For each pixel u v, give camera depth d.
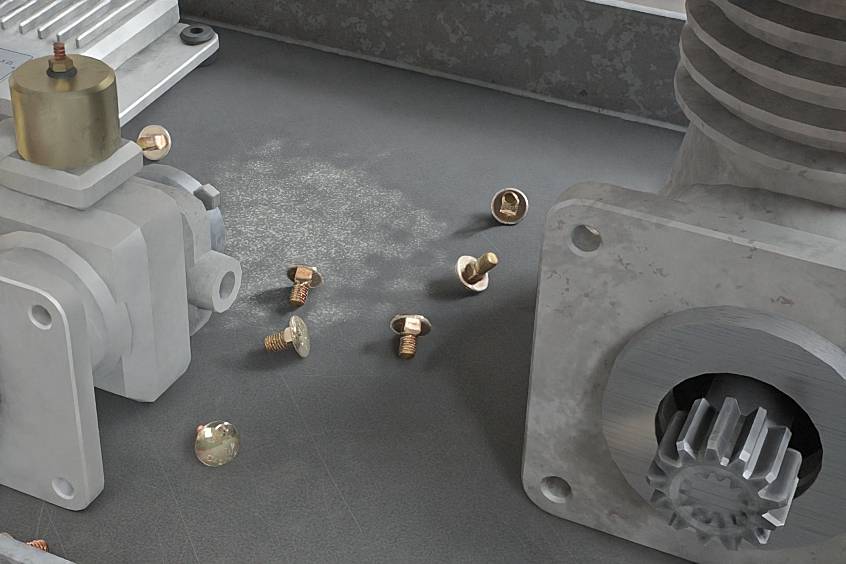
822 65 0.450
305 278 0.654
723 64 0.485
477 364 0.622
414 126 0.792
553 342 0.498
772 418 0.466
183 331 0.592
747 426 0.449
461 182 0.745
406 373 0.617
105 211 0.545
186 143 0.775
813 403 0.451
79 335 0.501
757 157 0.472
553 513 0.545
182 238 0.570
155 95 0.798
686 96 0.503
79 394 0.511
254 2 0.872
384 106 0.811
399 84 0.833
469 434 0.585
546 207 0.726
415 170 0.754
